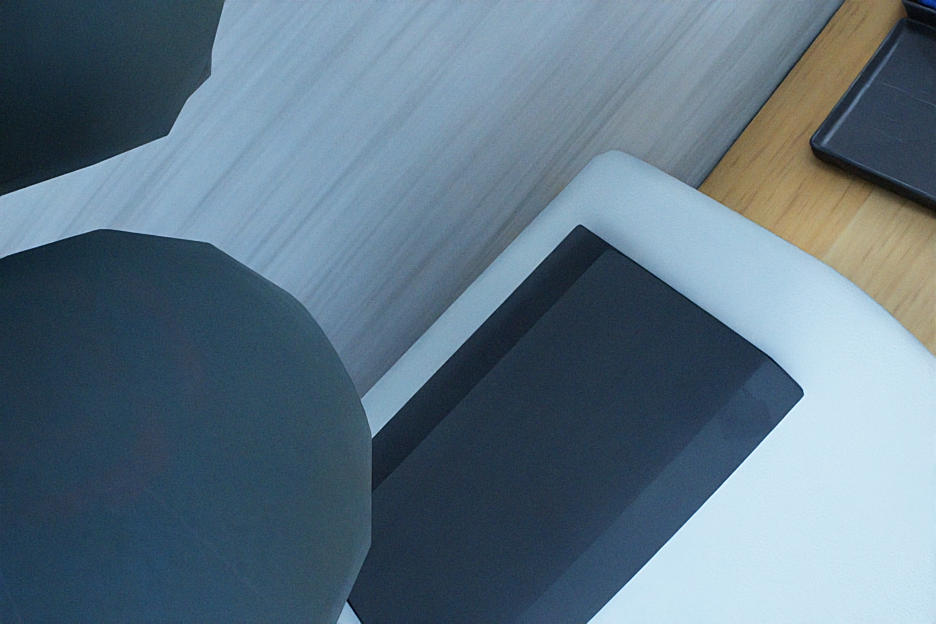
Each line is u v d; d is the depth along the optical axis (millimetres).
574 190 292
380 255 357
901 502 214
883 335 220
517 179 379
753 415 223
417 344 297
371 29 320
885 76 409
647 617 218
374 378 378
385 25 322
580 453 239
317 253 342
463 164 362
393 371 296
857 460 217
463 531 245
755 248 242
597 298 263
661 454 227
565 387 252
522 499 241
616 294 260
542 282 277
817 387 221
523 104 366
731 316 235
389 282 364
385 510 263
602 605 220
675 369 236
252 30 297
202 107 298
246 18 294
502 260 294
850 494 216
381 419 283
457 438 263
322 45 312
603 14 370
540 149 379
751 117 440
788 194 409
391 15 322
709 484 221
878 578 212
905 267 369
